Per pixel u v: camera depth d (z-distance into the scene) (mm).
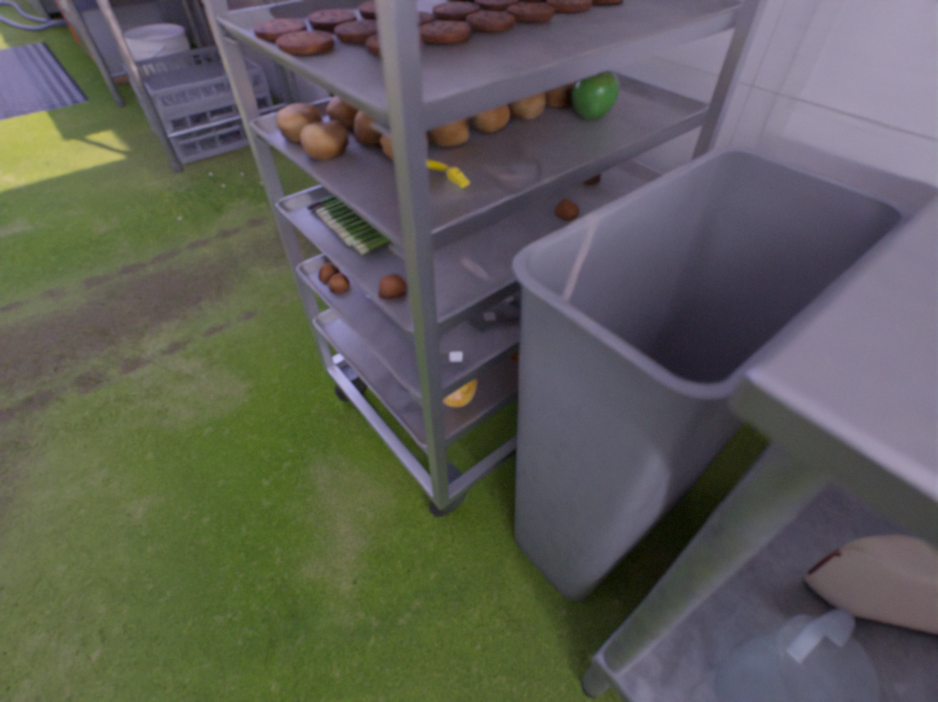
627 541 825
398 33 405
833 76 847
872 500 257
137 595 1037
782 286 826
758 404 284
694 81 1025
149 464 1250
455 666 948
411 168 490
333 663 952
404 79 431
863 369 278
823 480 317
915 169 820
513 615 1010
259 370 1467
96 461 1256
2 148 2489
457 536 1122
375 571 1070
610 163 754
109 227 1994
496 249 864
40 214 2062
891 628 796
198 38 3001
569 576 937
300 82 2536
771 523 365
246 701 910
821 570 792
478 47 682
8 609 1018
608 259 721
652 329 1002
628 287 818
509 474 1230
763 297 859
